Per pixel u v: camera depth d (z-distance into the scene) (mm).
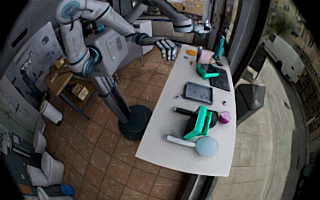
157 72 2013
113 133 1378
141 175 1072
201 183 711
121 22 261
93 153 1188
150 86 1822
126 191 923
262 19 224
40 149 753
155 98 1686
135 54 1752
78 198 651
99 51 354
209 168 382
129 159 1187
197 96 597
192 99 574
